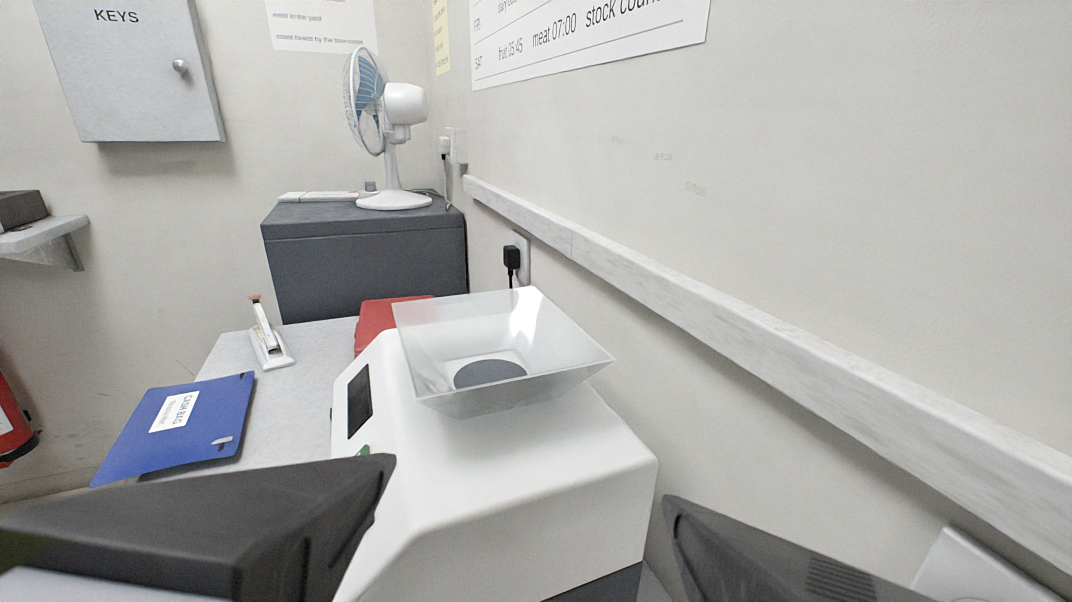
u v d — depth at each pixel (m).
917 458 0.216
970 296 0.205
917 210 0.220
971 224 0.201
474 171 1.037
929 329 0.222
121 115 1.132
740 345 0.315
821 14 0.251
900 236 0.229
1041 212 0.179
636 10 0.404
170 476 0.601
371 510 0.088
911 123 0.218
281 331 1.019
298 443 0.670
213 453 0.619
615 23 0.437
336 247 1.073
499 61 0.770
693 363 0.398
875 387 0.231
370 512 0.087
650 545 0.510
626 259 0.439
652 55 0.394
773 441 0.325
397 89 1.104
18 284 1.242
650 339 0.456
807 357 0.266
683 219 0.385
